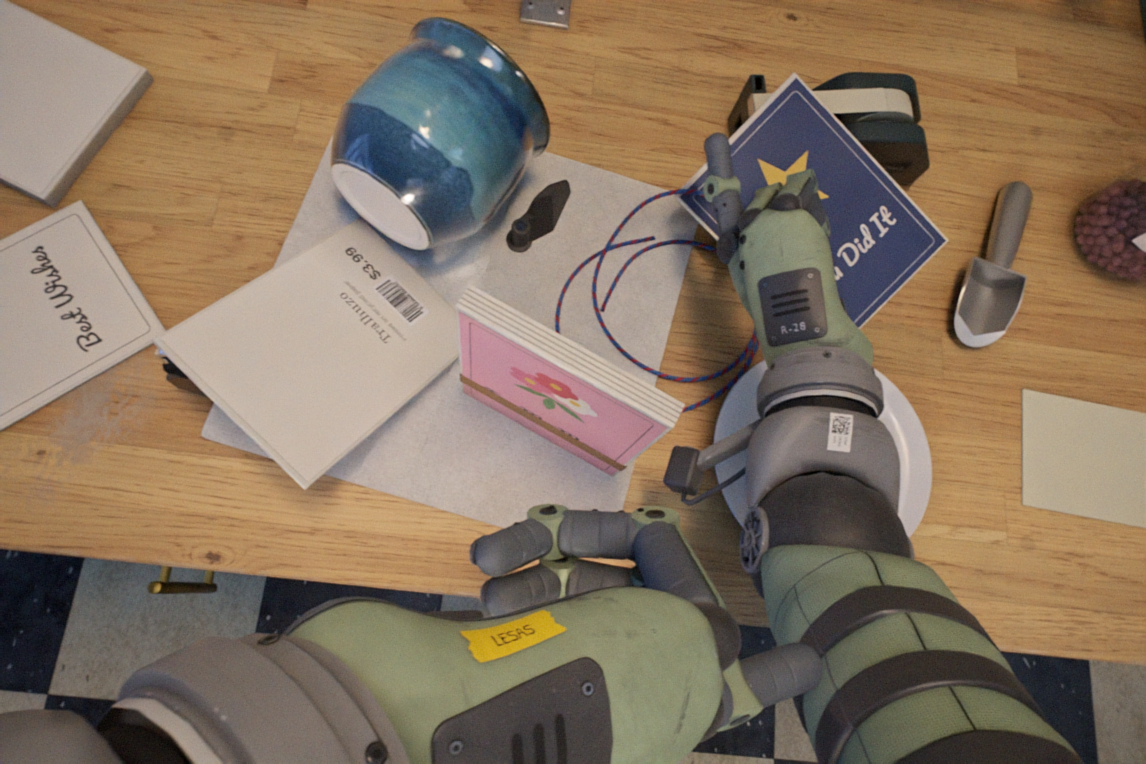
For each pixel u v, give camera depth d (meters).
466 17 0.628
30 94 0.550
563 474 0.533
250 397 0.448
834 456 0.386
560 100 0.616
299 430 0.453
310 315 0.492
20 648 1.259
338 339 0.493
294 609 1.323
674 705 0.176
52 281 0.526
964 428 0.578
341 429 0.465
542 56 0.626
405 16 0.621
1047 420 0.587
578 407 0.424
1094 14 0.705
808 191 0.468
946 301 0.606
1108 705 1.439
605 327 0.563
